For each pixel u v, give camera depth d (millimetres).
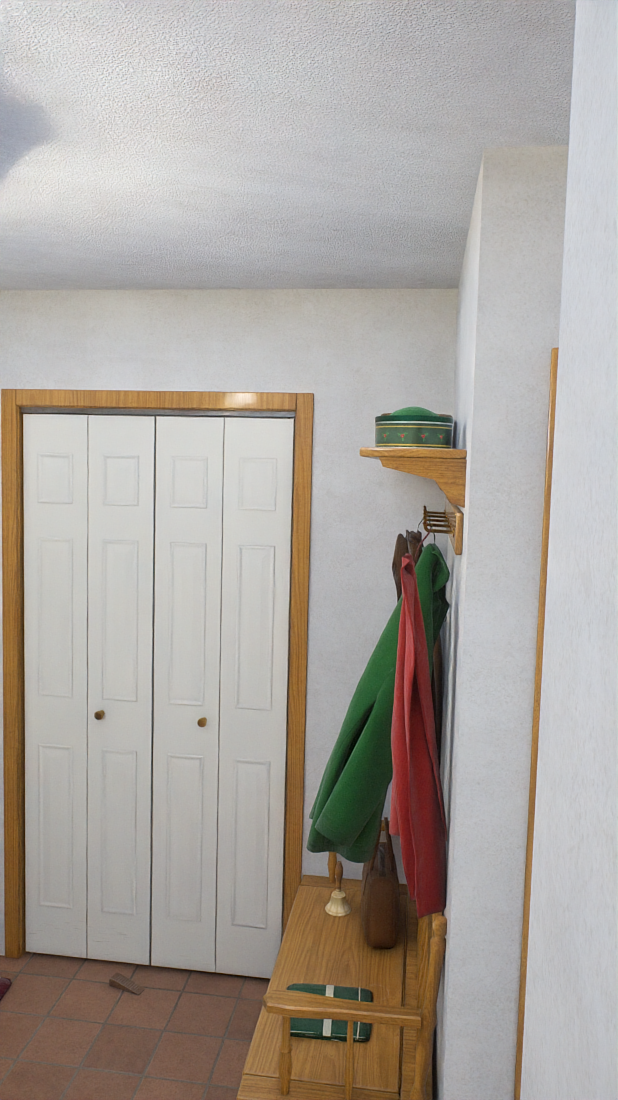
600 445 399
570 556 469
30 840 3035
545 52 1141
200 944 2976
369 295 2689
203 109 1354
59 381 2857
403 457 1692
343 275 2506
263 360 2754
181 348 2789
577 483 456
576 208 492
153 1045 2618
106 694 2946
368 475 2738
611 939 342
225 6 1047
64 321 2837
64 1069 2506
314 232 2051
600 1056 353
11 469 2894
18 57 1194
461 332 2209
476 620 1556
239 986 2925
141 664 2919
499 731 1567
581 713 421
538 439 1513
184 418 2824
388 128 1410
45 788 3008
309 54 1163
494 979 1608
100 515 2894
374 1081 1899
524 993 1590
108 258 2370
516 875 1585
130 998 2844
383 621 2771
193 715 2908
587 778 400
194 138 1476
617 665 349
